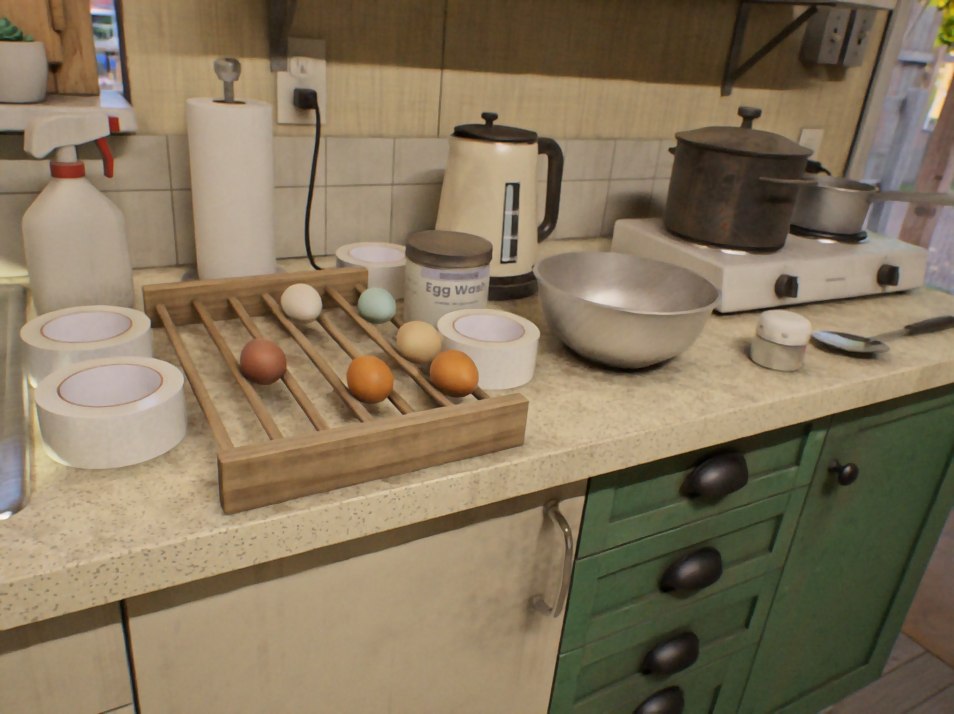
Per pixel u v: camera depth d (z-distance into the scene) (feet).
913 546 4.246
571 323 2.678
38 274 2.673
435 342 2.488
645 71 4.324
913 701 5.293
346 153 3.623
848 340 3.322
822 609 4.004
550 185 3.680
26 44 2.703
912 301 3.971
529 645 2.790
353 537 1.985
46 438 1.957
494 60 3.835
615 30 4.116
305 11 3.301
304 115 3.460
